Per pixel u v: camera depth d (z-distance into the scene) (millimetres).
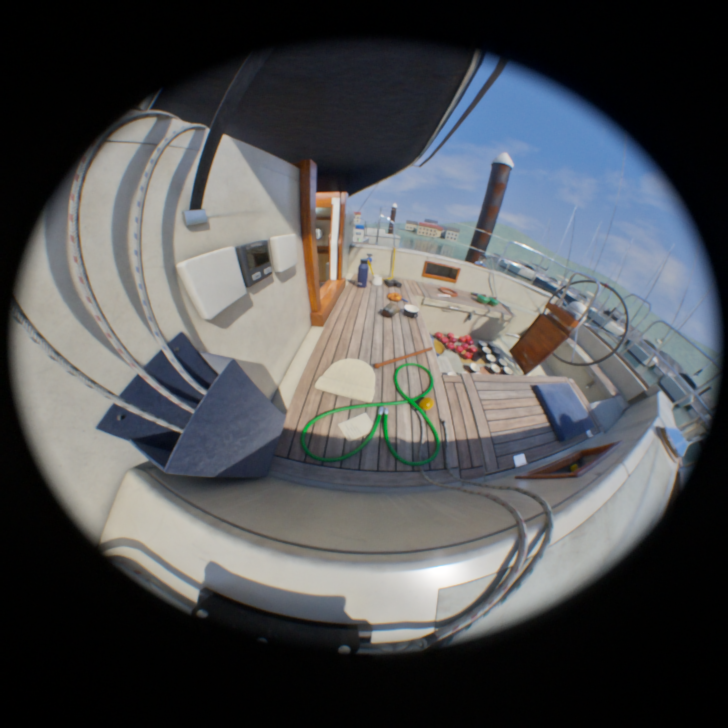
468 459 380
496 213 1634
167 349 125
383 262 1587
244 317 343
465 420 496
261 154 155
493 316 1356
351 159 672
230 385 202
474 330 1535
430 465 375
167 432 130
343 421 482
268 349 478
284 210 351
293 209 391
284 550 56
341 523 133
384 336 839
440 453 405
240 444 208
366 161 698
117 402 56
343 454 398
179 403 136
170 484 78
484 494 152
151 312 100
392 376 643
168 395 121
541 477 189
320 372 628
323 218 1370
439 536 91
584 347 1038
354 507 201
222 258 202
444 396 579
